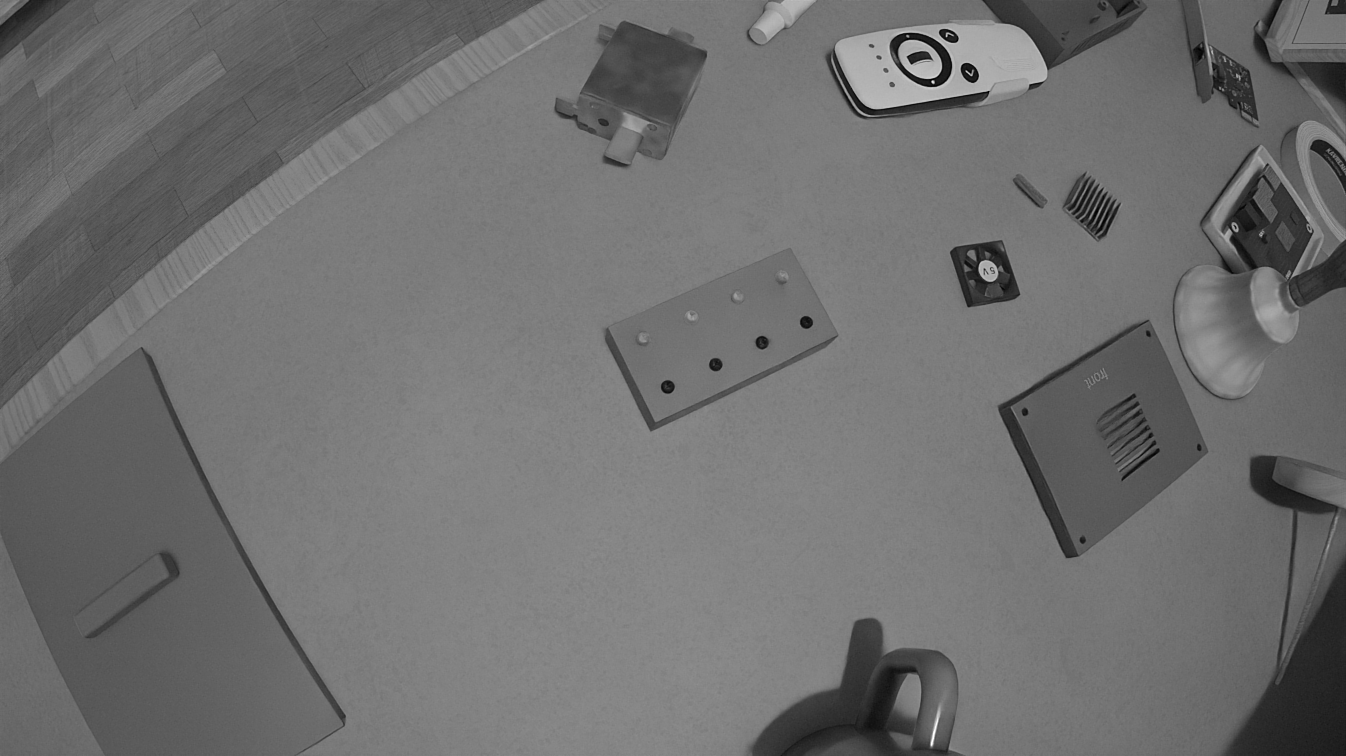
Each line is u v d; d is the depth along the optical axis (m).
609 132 0.368
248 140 1.134
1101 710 0.331
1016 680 0.331
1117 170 0.413
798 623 0.328
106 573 0.285
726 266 0.365
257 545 0.308
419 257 0.349
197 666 0.282
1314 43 0.430
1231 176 0.431
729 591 0.328
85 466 0.295
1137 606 0.347
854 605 0.332
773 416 0.350
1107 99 0.428
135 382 0.309
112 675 0.273
